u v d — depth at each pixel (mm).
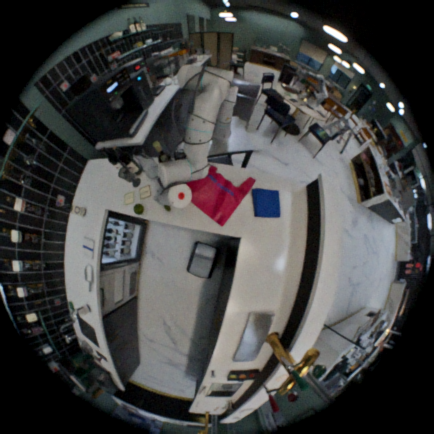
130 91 665
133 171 749
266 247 708
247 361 522
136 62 558
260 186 784
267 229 729
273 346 462
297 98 1279
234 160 1827
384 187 826
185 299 1449
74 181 773
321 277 471
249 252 705
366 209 1634
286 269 676
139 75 597
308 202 746
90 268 674
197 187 756
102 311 691
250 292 656
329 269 476
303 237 712
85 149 802
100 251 740
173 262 1552
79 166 791
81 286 638
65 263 673
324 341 797
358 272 1359
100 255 738
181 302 1439
